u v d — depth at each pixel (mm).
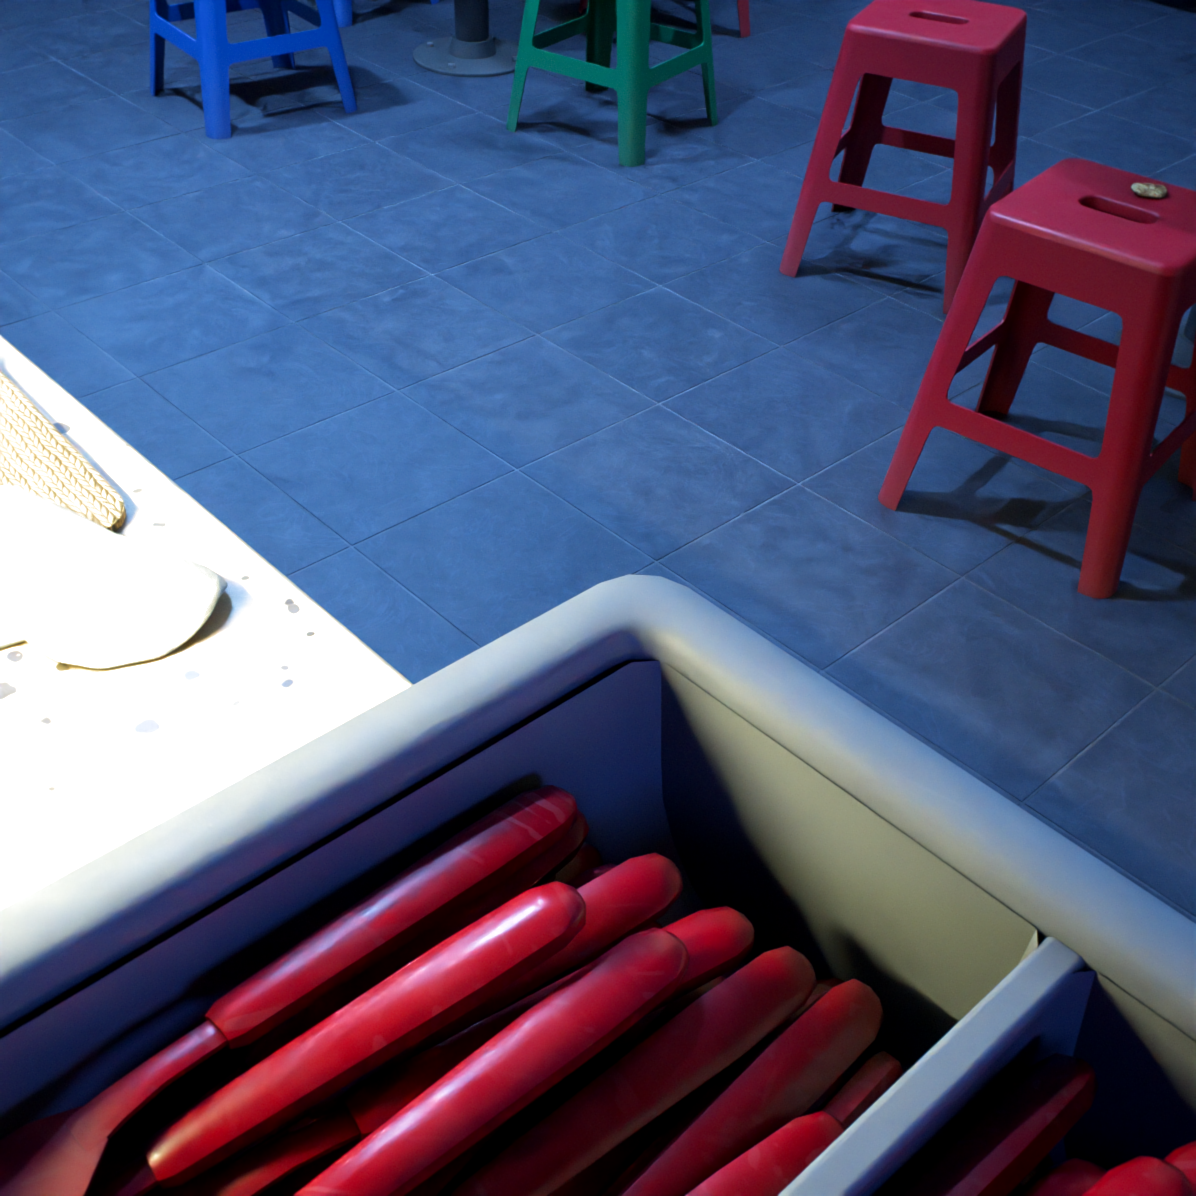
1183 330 2417
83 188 2843
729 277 2629
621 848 372
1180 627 1864
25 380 617
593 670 342
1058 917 283
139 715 456
